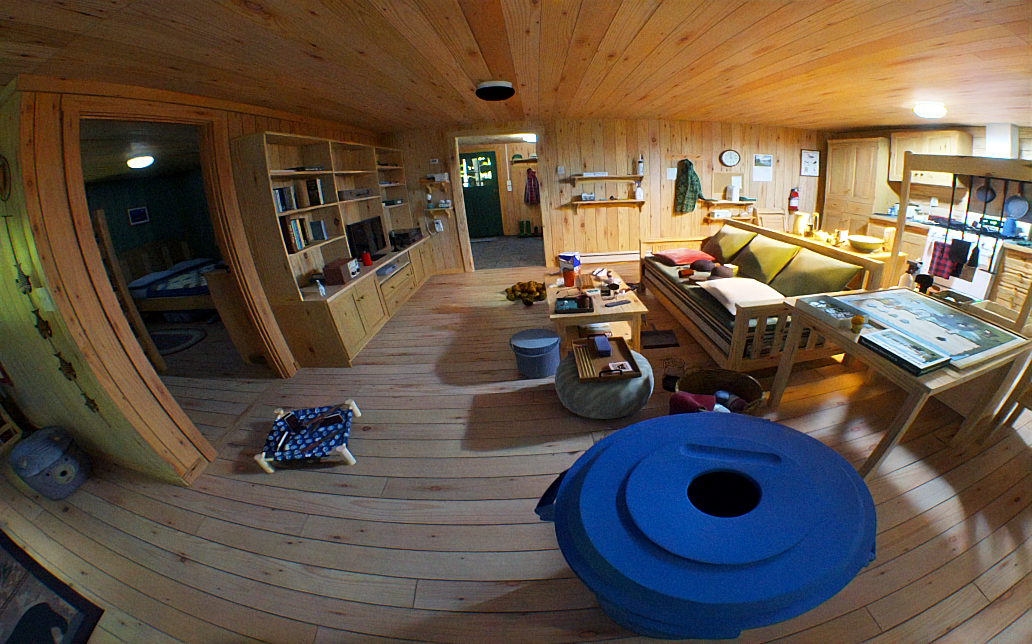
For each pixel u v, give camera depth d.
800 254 2.235
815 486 0.508
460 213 4.189
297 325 2.000
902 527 0.791
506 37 1.333
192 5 0.460
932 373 0.828
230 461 1.144
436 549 0.902
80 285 0.658
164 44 0.582
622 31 1.318
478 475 1.301
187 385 1.704
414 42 1.252
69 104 0.458
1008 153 1.961
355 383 1.974
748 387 1.634
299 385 1.898
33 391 0.611
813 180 4.564
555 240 4.478
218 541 0.680
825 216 4.421
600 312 2.119
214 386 1.753
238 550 0.676
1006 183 1.016
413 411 1.733
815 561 0.353
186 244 3.661
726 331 1.906
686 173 4.199
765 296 1.975
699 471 0.592
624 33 1.343
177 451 0.937
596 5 1.044
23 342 0.529
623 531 0.471
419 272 3.800
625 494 0.549
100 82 0.559
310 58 1.174
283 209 1.964
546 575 0.824
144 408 0.853
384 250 3.438
